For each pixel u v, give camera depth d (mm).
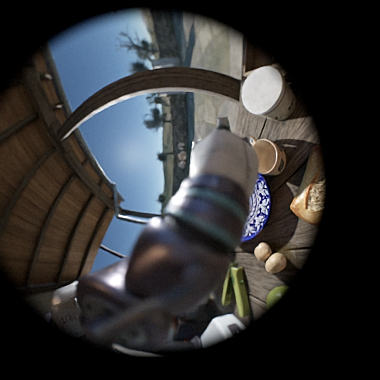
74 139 844
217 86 103
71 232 864
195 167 57
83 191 1215
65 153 631
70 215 919
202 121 1827
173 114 3673
